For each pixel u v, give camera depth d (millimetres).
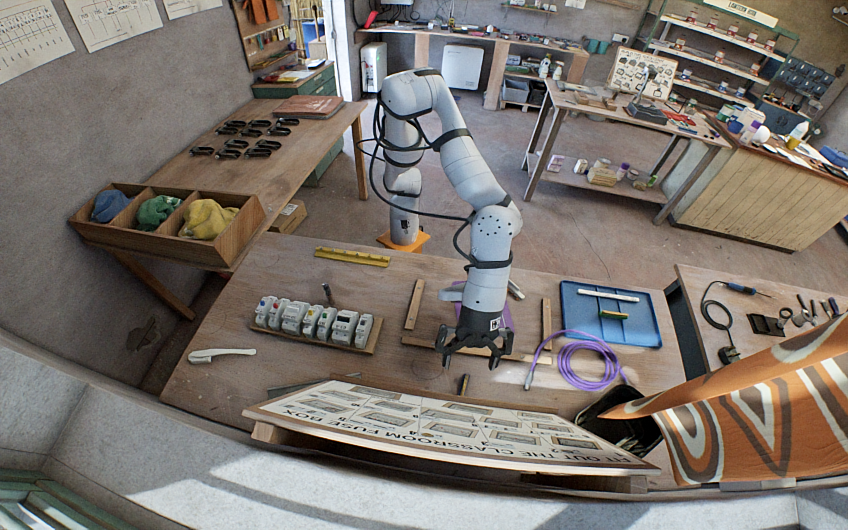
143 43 990
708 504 248
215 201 1040
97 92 892
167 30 1069
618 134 3397
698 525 234
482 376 688
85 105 865
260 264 875
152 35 1014
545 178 2309
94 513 206
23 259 776
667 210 2177
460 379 683
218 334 726
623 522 248
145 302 1374
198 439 294
